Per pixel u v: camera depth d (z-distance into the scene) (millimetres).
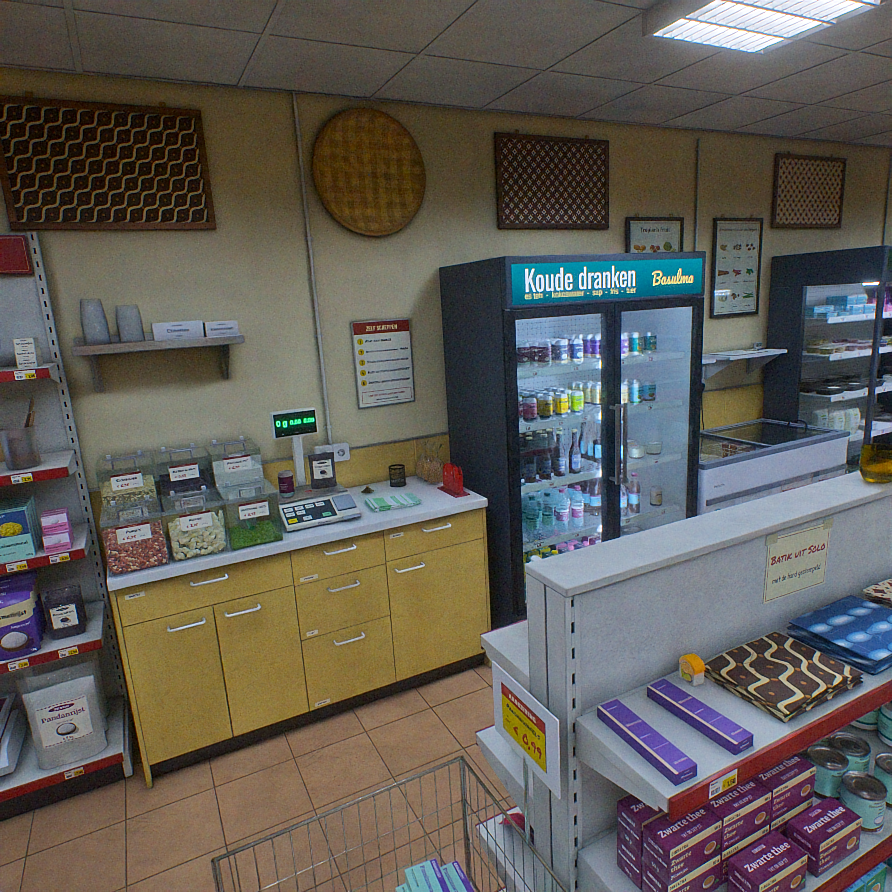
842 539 1440
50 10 1946
